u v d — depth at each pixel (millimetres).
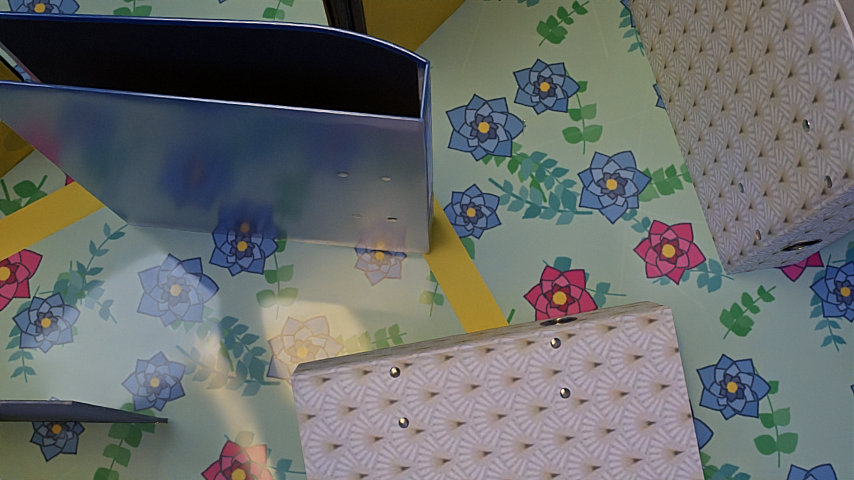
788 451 779
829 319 806
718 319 808
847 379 793
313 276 826
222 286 826
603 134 853
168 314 821
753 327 806
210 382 805
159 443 793
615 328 732
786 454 779
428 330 812
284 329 815
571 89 864
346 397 726
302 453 788
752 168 703
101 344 815
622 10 883
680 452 725
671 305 812
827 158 588
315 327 815
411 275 824
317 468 722
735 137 719
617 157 847
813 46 569
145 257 834
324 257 830
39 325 821
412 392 727
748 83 671
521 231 832
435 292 820
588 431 726
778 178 664
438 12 853
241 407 799
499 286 820
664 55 824
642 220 832
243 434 793
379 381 727
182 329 817
